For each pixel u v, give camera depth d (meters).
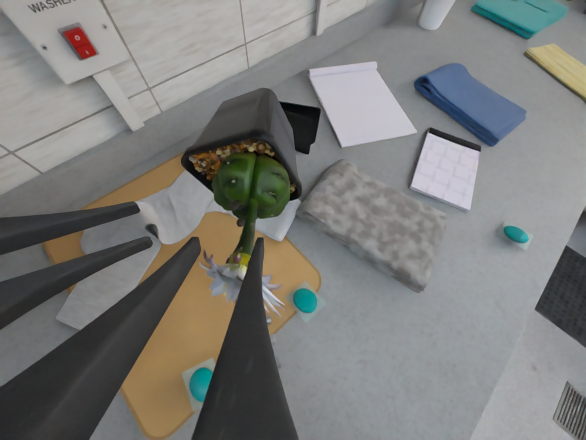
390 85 0.591
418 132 0.526
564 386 1.124
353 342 0.338
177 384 0.302
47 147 0.347
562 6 0.788
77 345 0.073
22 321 0.324
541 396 1.101
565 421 1.063
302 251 0.392
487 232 0.428
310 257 0.388
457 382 0.325
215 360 0.316
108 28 0.294
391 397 0.313
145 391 0.297
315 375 0.318
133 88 0.375
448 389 0.321
